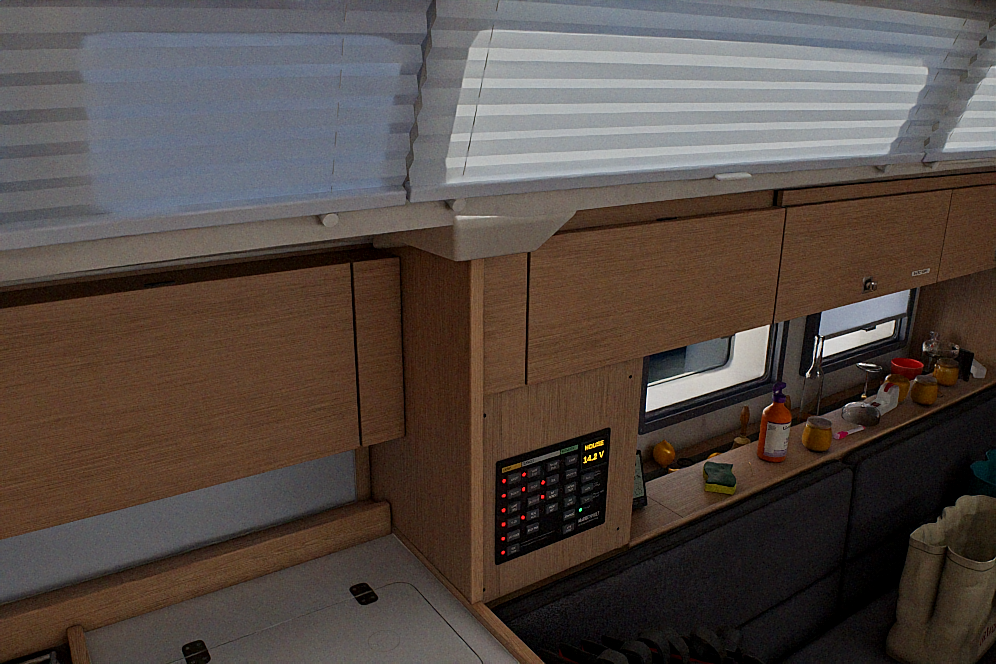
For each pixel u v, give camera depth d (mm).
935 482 2136
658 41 922
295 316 1222
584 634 1414
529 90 876
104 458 1110
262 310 1189
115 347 1079
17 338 1004
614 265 1281
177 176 734
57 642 1211
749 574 1683
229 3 654
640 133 1011
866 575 2014
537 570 1398
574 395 1333
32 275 729
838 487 1835
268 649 1206
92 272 1069
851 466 1877
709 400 2195
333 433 1317
